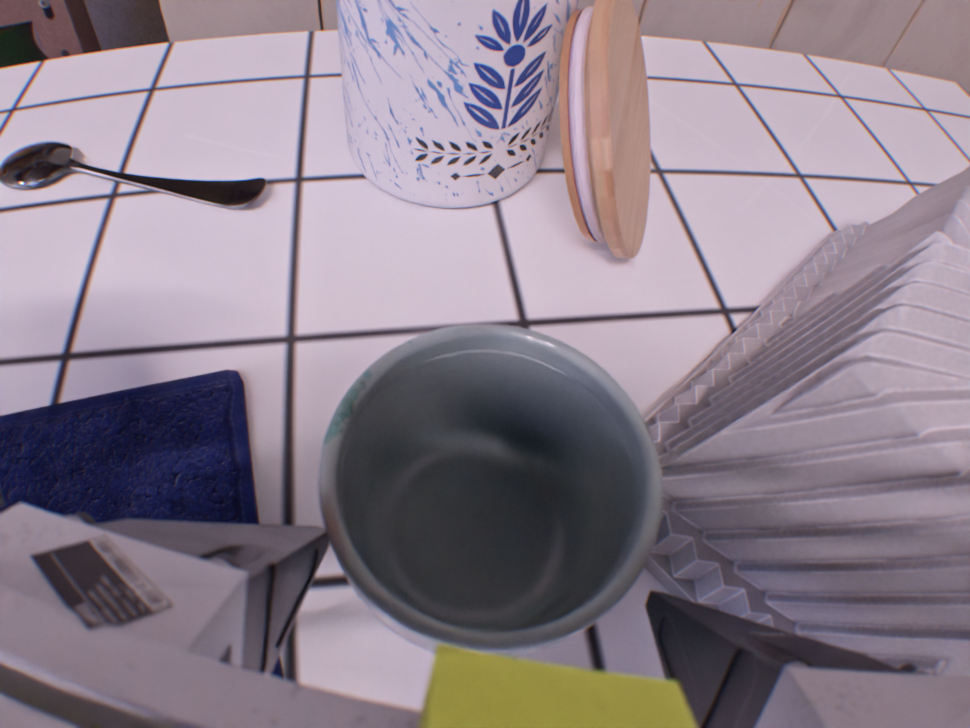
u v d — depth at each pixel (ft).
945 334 0.450
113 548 0.257
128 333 0.748
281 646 0.368
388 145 0.819
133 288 0.789
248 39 1.170
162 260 0.821
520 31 0.665
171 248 0.834
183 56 1.124
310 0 1.546
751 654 0.309
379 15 0.655
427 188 0.864
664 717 0.178
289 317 0.785
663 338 0.821
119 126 0.985
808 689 0.252
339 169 0.954
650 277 0.882
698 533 0.593
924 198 0.714
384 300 0.814
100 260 0.812
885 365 0.413
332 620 0.585
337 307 0.801
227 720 0.178
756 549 0.548
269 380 0.731
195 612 0.232
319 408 0.716
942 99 1.391
